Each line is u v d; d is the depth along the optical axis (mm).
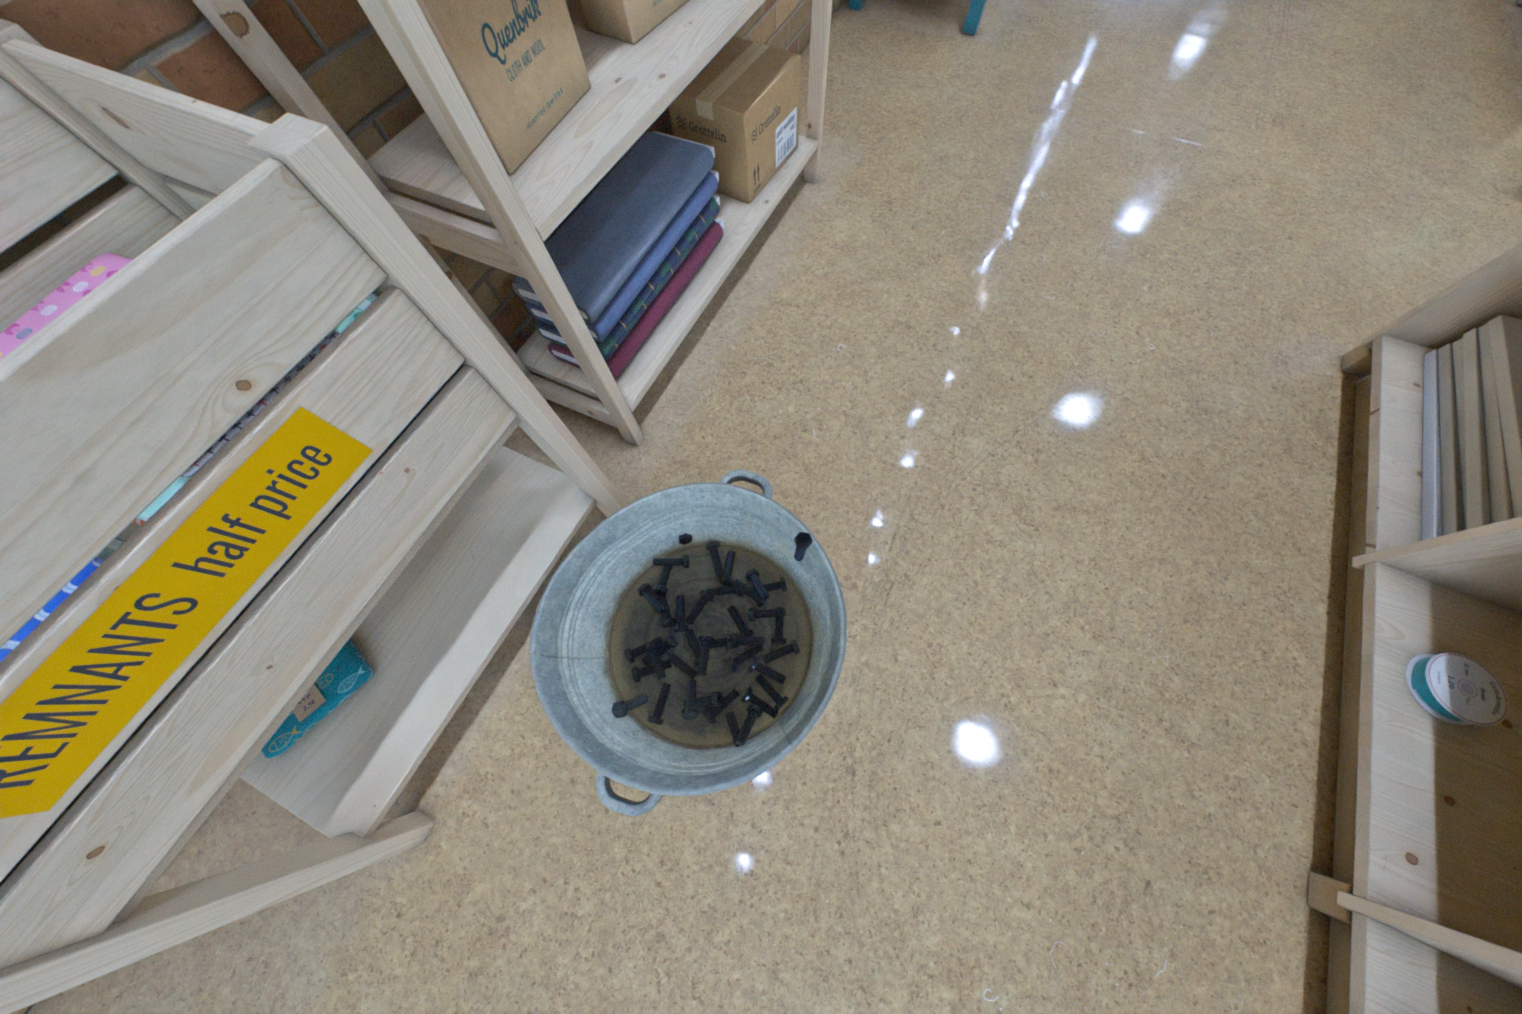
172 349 316
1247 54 1630
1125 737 854
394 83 680
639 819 821
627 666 909
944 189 1403
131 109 387
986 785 830
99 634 341
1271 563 968
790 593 956
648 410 1133
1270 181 1391
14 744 325
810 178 1414
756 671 902
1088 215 1352
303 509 431
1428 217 1325
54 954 394
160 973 754
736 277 1288
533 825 820
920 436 1093
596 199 932
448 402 521
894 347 1190
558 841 811
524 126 645
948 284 1264
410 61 436
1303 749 842
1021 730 862
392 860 805
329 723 757
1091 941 748
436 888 789
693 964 746
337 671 764
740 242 1166
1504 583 788
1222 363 1154
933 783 833
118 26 467
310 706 743
